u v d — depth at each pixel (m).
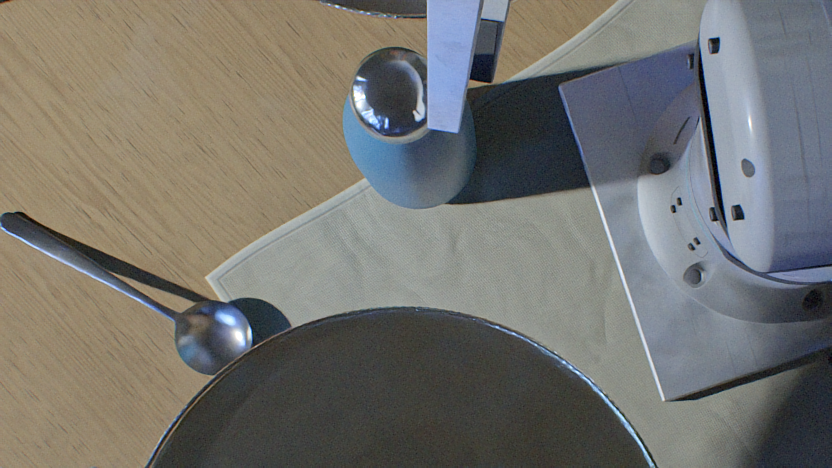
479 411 1.009
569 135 1.154
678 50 1.146
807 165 0.723
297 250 1.152
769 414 1.148
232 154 1.156
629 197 1.143
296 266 1.152
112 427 1.150
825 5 0.733
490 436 1.009
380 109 0.886
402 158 0.953
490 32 0.949
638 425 1.148
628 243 1.142
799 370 1.149
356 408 1.010
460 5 0.851
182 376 1.151
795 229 0.739
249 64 1.157
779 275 0.976
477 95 1.156
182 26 1.158
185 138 1.156
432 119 0.882
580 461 1.008
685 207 1.051
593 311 1.150
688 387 1.139
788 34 0.727
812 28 0.727
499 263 1.151
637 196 1.143
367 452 1.009
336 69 1.157
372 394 1.010
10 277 1.154
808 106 0.719
